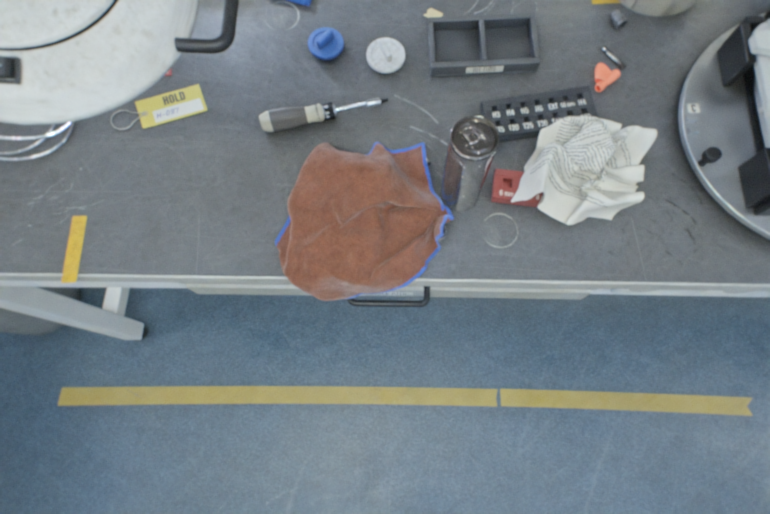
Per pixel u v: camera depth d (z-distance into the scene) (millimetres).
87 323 1253
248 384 1487
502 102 770
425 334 1534
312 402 1471
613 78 793
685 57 819
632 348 1525
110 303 1387
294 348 1519
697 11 845
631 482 1414
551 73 811
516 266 712
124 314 1550
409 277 705
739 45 736
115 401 1472
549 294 849
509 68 798
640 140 742
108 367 1502
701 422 1463
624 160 738
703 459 1434
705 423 1463
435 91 801
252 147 769
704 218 735
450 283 719
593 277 708
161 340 1526
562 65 816
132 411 1465
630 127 742
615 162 741
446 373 1498
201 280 721
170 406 1468
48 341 1525
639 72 811
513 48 820
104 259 713
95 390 1482
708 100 762
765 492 1412
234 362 1506
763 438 1453
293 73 810
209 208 737
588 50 824
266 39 829
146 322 1543
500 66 792
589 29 836
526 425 1455
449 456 1428
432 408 1467
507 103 769
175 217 733
